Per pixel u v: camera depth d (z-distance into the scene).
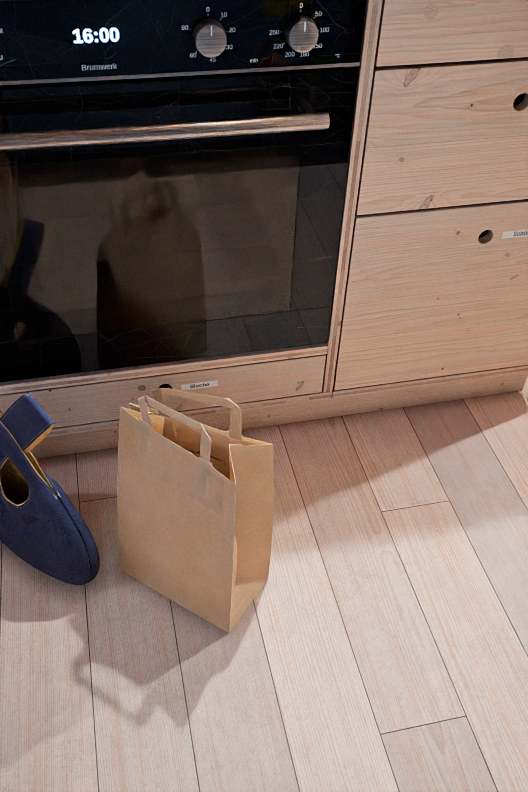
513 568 1.374
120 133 1.009
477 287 1.408
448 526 1.435
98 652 1.236
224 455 1.142
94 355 1.320
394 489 1.494
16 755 1.121
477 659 1.249
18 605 1.291
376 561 1.375
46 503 1.184
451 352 1.508
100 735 1.144
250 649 1.247
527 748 1.151
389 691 1.205
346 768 1.122
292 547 1.390
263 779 1.107
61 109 1.031
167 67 1.025
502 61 1.128
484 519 1.449
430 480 1.513
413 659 1.245
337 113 1.121
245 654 1.241
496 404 1.672
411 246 1.312
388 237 1.289
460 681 1.221
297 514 1.443
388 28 1.055
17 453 1.166
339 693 1.200
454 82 1.129
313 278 1.312
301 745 1.143
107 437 1.522
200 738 1.145
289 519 1.434
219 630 1.269
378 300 1.377
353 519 1.439
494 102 1.165
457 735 1.161
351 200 1.225
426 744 1.150
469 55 1.106
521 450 1.578
